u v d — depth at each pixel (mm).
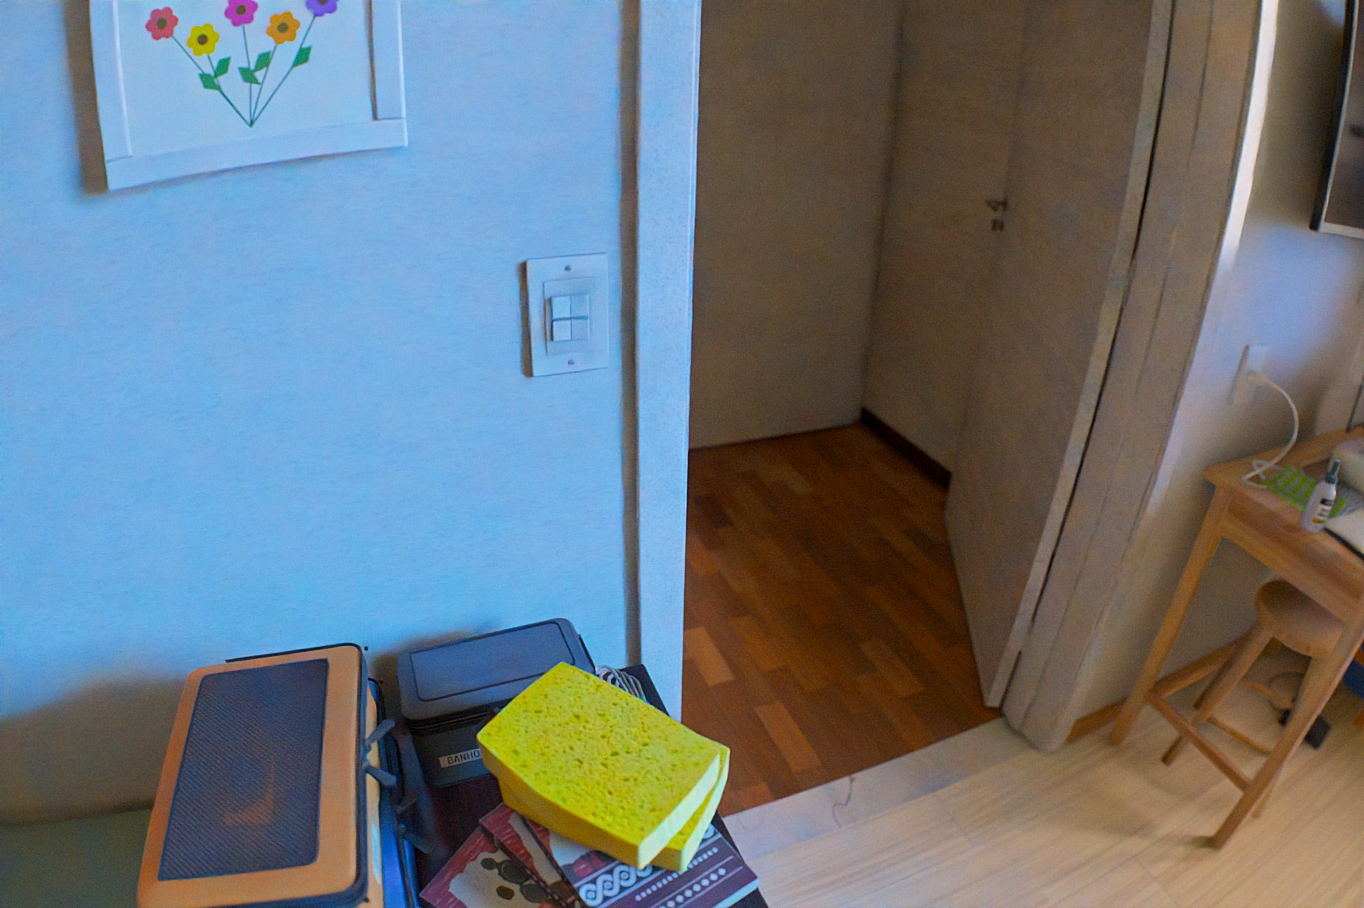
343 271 634
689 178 701
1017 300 1814
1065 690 1536
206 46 480
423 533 791
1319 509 1077
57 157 480
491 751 596
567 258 702
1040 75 1621
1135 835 1412
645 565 907
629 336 773
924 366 2701
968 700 1786
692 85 656
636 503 866
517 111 624
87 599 667
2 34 405
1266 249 1110
